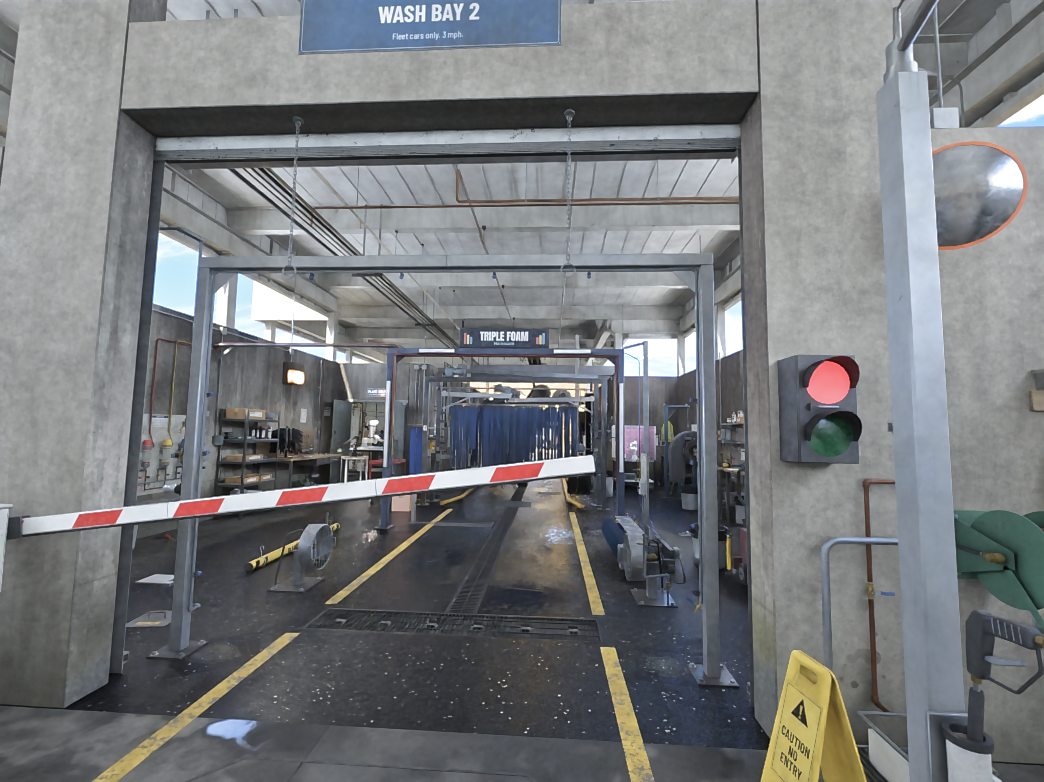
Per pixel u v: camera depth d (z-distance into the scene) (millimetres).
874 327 2287
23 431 2513
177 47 2654
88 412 2500
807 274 2329
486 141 2772
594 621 3609
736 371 8849
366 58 2576
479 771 1991
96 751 2072
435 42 2555
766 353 2315
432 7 2574
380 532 6513
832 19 2433
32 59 2705
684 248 9108
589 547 5869
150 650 3006
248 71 2613
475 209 7533
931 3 1198
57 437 2498
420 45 2559
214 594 4021
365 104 2570
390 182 6866
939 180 2100
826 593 2108
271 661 2894
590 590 4283
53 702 2378
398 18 2581
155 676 2698
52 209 2615
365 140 2819
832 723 1809
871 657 2128
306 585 4255
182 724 2269
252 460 7458
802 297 2321
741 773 2006
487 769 2005
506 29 2536
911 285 1275
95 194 2607
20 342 2558
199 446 3122
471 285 10547
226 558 5113
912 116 1314
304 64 2596
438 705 2464
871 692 2150
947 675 1188
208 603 3816
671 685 2696
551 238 8774
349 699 2504
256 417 7618
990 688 2121
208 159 2947
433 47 2553
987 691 2120
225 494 7502
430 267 3109
